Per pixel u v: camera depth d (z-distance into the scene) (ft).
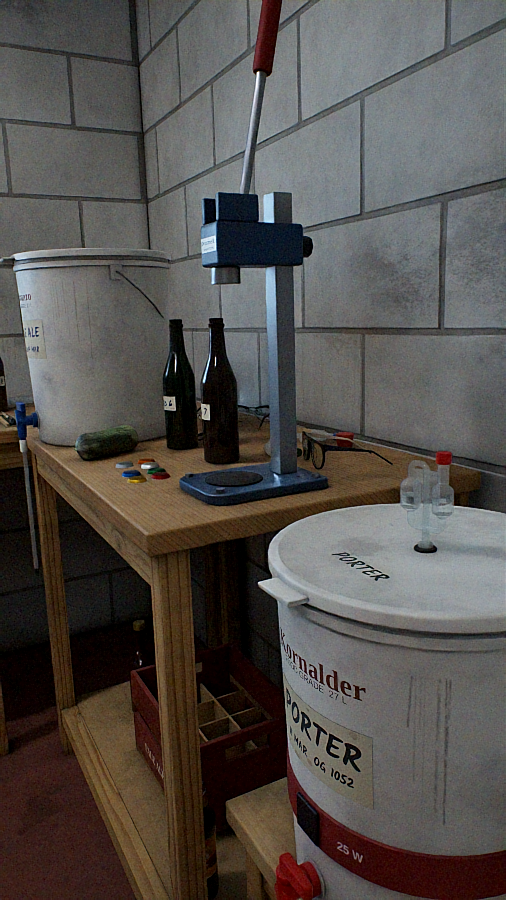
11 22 6.795
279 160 5.116
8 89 6.878
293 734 2.377
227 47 5.619
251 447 4.421
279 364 3.308
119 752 5.229
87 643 7.976
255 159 5.436
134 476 3.622
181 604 2.904
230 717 4.949
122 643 7.947
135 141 7.567
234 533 2.905
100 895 4.471
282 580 2.192
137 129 7.556
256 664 6.603
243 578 6.631
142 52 7.311
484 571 2.178
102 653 7.724
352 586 2.095
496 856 2.057
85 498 3.626
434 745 1.968
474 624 1.838
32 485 7.635
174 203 7.031
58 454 4.405
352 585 2.102
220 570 6.501
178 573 2.873
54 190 7.244
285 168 5.055
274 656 6.226
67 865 4.727
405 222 3.968
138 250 4.449
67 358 4.487
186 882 3.154
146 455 4.276
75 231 7.414
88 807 5.284
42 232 7.253
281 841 2.781
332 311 4.738
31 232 7.200
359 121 4.228
